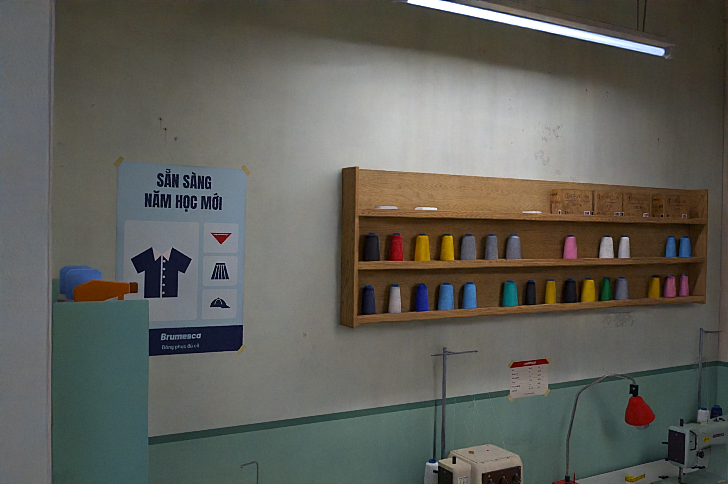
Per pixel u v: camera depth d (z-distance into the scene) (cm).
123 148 207.4
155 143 212.0
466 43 269.2
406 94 256.2
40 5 89.2
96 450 98.5
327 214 241.3
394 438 256.7
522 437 287.6
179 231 216.1
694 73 338.1
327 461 243.2
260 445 230.8
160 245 213.3
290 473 236.4
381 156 251.5
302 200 236.5
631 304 304.9
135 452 101.2
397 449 257.4
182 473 218.1
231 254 224.5
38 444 90.2
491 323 278.2
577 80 298.9
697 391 344.3
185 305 217.4
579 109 299.8
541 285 289.8
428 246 254.2
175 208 215.3
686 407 340.3
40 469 90.3
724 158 349.5
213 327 222.0
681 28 332.7
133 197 209.0
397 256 247.5
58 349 95.8
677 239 332.6
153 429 213.4
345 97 243.8
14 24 87.8
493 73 276.1
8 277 88.1
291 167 234.3
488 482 229.9
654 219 311.3
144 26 209.6
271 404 232.5
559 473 298.6
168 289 214.7
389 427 255.5
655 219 311.6
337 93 242.2
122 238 207.7
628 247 306.8
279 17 231.0
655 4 323.1
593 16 303.0
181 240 216.4
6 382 88.2
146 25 209.9
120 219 207.3
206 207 220.1
